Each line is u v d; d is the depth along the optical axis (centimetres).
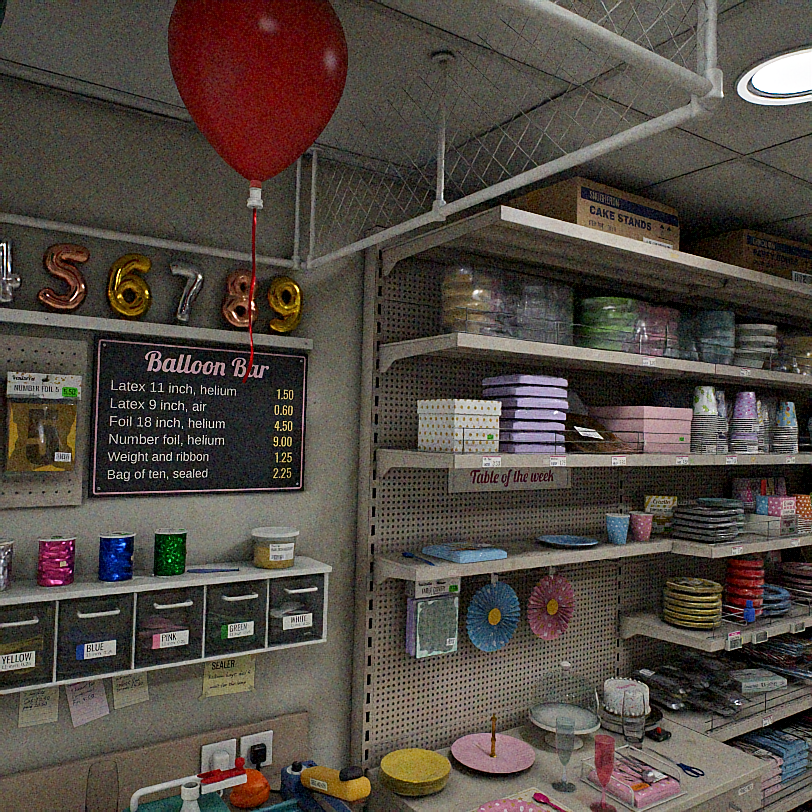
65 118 153.7
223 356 171.5
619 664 242.4
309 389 185.8
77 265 154.9
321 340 187.8
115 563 147.2
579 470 232.1
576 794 176.7
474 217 157.0
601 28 71.3
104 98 155.9
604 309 202.4
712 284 209.9
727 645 216.5
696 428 223.5
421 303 197.4
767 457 231.0
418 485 196.5
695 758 198.0
